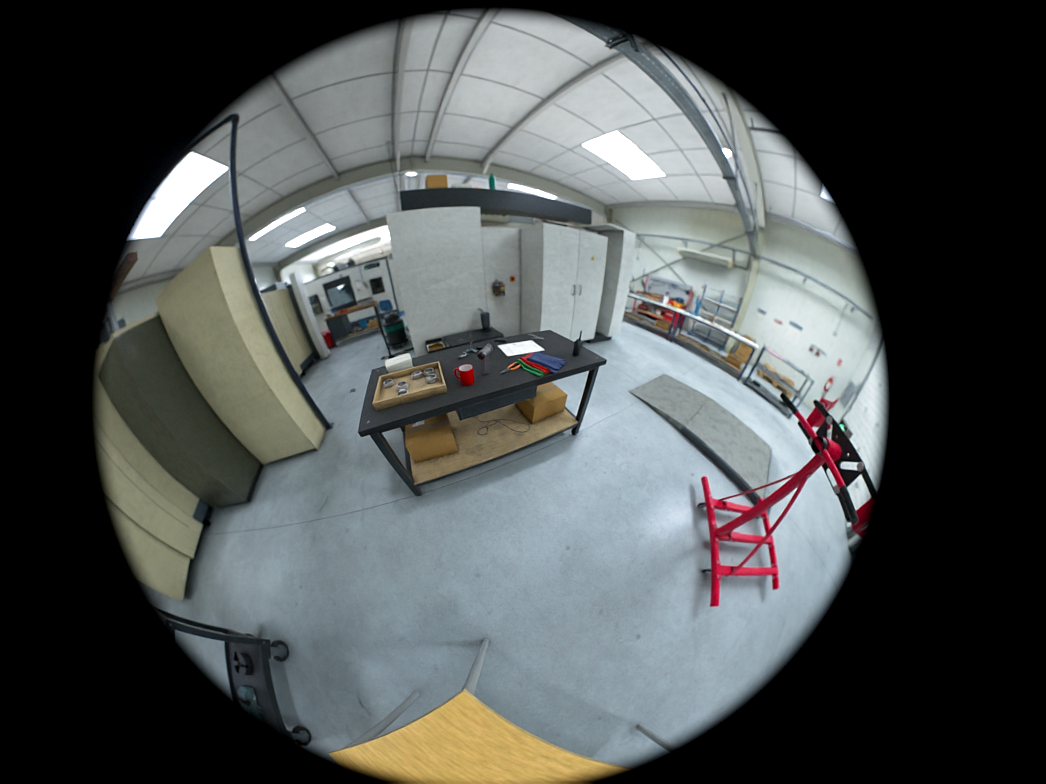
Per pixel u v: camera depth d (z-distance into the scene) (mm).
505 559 992
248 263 715
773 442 1107
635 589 698
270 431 1317
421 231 1868
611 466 1447
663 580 679
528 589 832
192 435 564
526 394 1284
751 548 509
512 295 2882
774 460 934
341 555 931
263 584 546
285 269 6465
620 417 1890
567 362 1214
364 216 5422
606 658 414
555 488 1362
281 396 1281
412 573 910
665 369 2674
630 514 1101
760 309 2190
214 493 751
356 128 1049
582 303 2759
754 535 513
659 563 775
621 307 3127
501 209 2049
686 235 3332
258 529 886
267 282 5147
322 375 3222
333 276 4891
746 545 553
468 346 1493
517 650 547
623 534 1001
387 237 11053
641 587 695
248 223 1643
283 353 1323
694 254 3169
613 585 758
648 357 3028
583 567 890
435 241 2013
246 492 1052
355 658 400
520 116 1424
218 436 879
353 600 704
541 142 2212
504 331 3223
